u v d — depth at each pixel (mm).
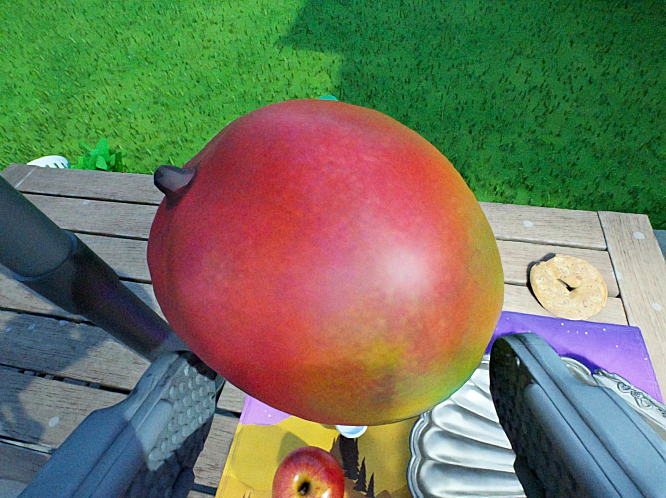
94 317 279
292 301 59
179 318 72
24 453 412
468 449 352
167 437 85
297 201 60
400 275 59
